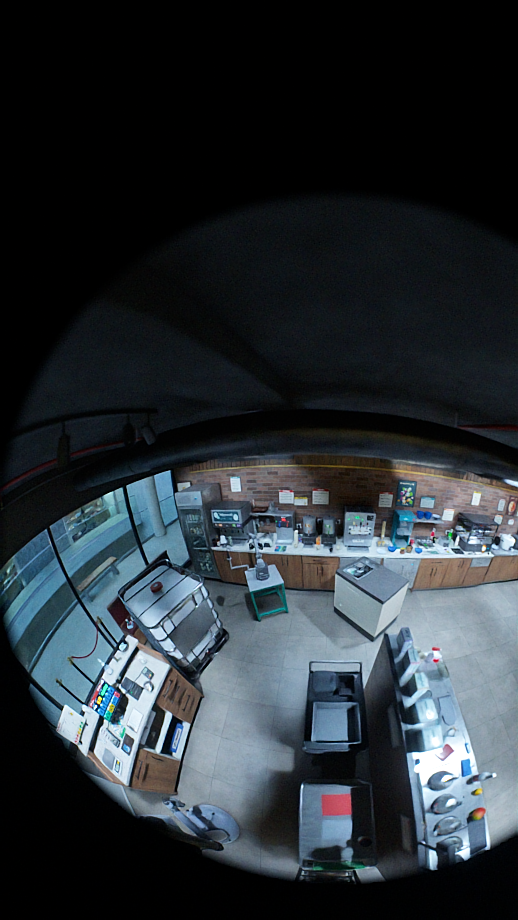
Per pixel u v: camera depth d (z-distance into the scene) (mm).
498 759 766
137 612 1488
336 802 497
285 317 245
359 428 931
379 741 1112
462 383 510
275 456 3362
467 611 3313
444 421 1378
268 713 1695
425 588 3938
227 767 904
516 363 232
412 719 847
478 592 3801
